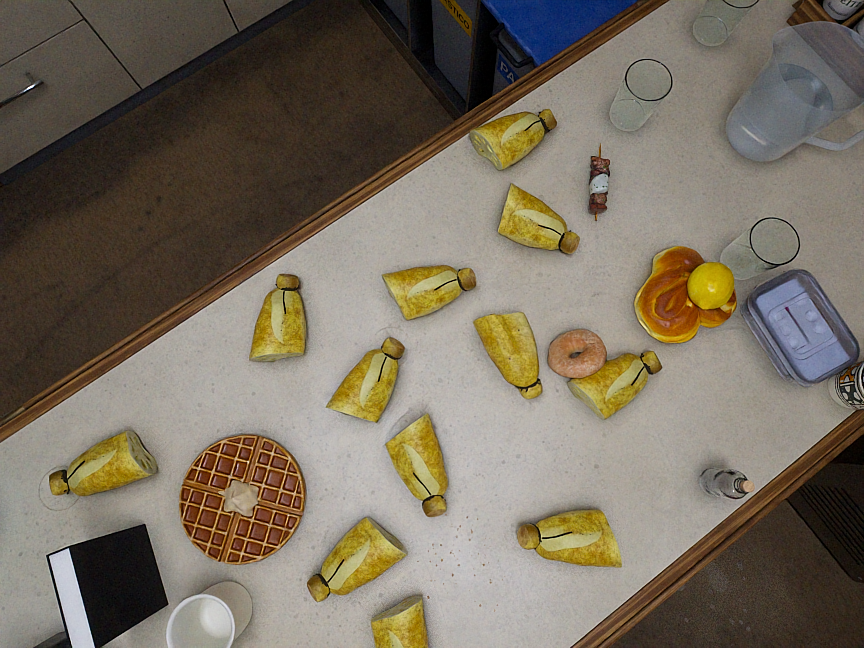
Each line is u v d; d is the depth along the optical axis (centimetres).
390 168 92.8
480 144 89.9
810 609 149.6
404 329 86.8
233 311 87.0
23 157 159.7
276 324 80.7
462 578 79.7
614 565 75.9
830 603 149.9
